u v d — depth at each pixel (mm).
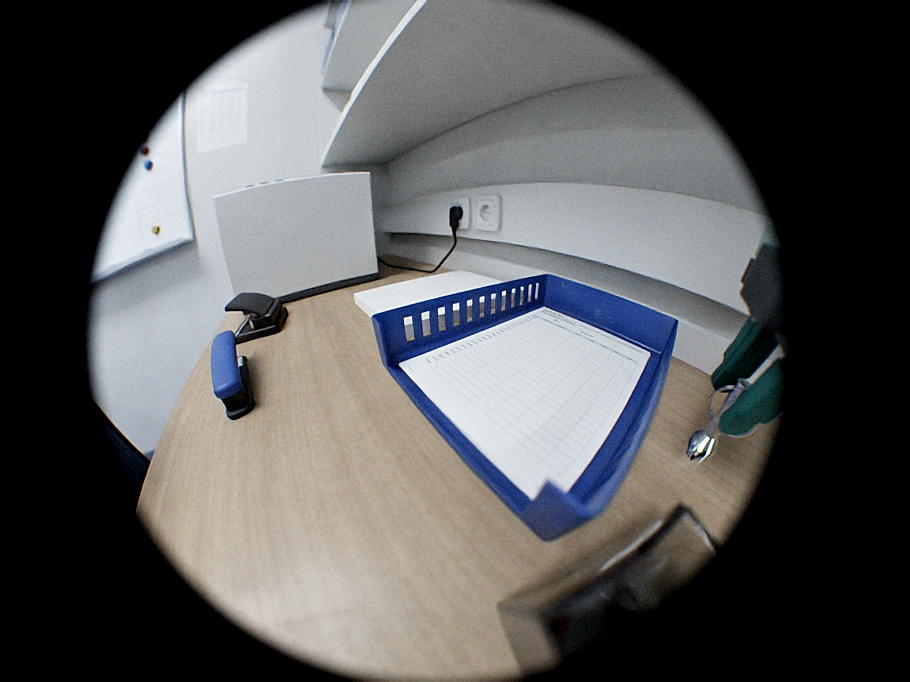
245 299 352
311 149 682
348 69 467
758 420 56
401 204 795
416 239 874
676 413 166
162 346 577
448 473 154
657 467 124
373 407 216
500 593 77
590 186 275
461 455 158
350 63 435
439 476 151
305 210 448
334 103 612
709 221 149
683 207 172
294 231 454
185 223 498
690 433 140
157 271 486
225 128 438
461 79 264
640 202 221
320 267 528
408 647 51
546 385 222
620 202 247
